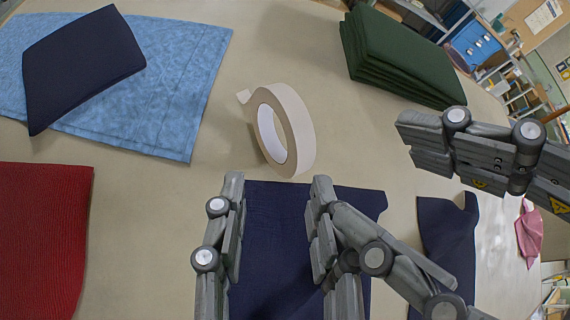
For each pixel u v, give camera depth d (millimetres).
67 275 130
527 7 1337
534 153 51
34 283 110
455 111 81
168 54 256
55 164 159
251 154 244
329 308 104
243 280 191
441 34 1958
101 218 169
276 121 269
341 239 110
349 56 349
